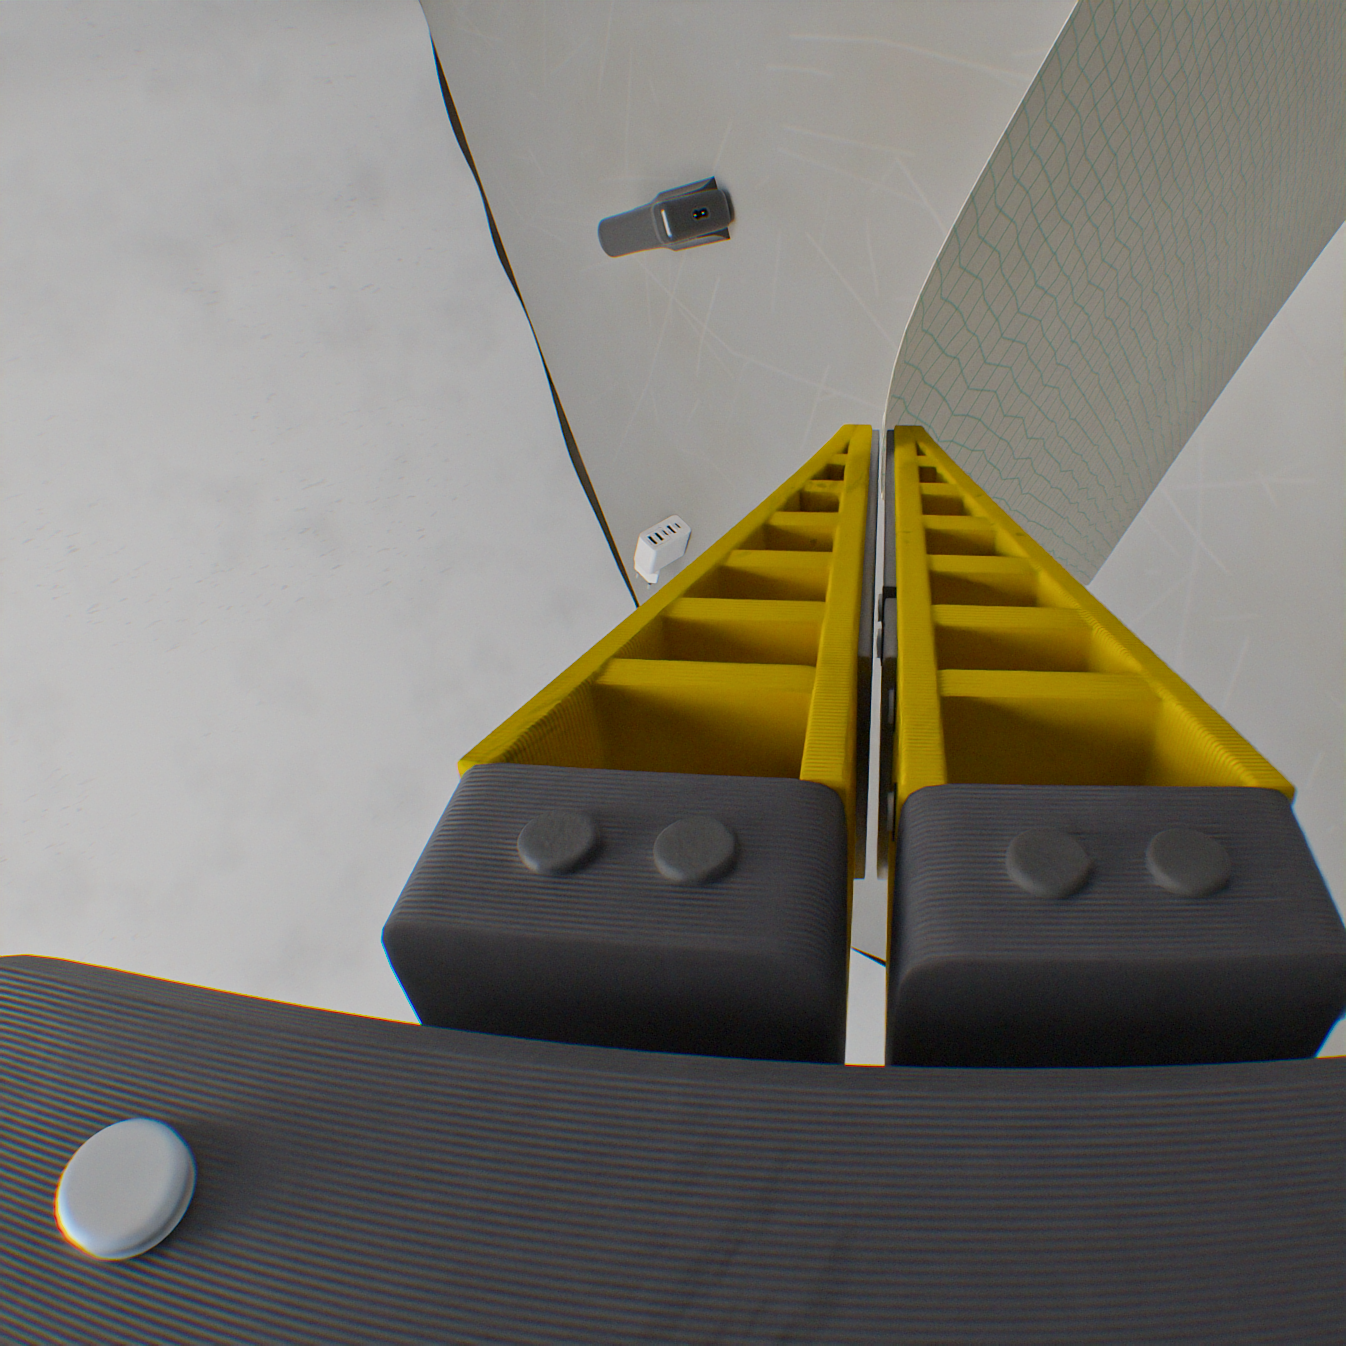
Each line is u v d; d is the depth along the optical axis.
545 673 1.046
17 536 0.645
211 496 0.768
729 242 0.749
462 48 0.851
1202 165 0.180
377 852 0.906
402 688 0.925
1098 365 0.196
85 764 0.699
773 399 0.804
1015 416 0.172
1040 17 0.500
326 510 0.856
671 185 0.759
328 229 0.829
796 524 0.089
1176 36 0.142
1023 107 0.115
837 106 0.620
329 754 0.866
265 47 0.752
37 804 0.666
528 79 0.810
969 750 0.063
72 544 0.679
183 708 0.765
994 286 0.136
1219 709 0.653
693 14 0.656
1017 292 0.143
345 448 0.861
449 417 0.942
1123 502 0.323
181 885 0.755
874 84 0.593
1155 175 0.163
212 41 0.716
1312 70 0.208
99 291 0.680
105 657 0.710
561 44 0.761
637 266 0.837
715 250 0.763
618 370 0.931
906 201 0.623
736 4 0.628
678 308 0.828
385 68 0.851
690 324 0.828
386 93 0.861
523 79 0.815
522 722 0.056
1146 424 0.272
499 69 0.830
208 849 0.776
